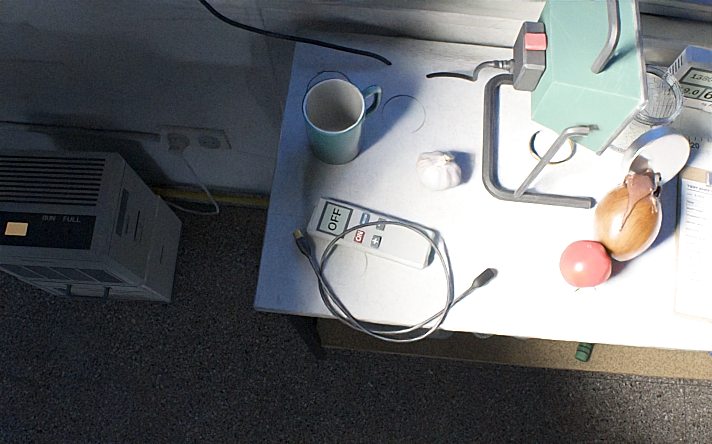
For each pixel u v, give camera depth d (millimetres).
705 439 1487
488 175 772
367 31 887
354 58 847
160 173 1533
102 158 1187
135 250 1295
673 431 1494
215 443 1480
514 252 756
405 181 786
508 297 737
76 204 1152
